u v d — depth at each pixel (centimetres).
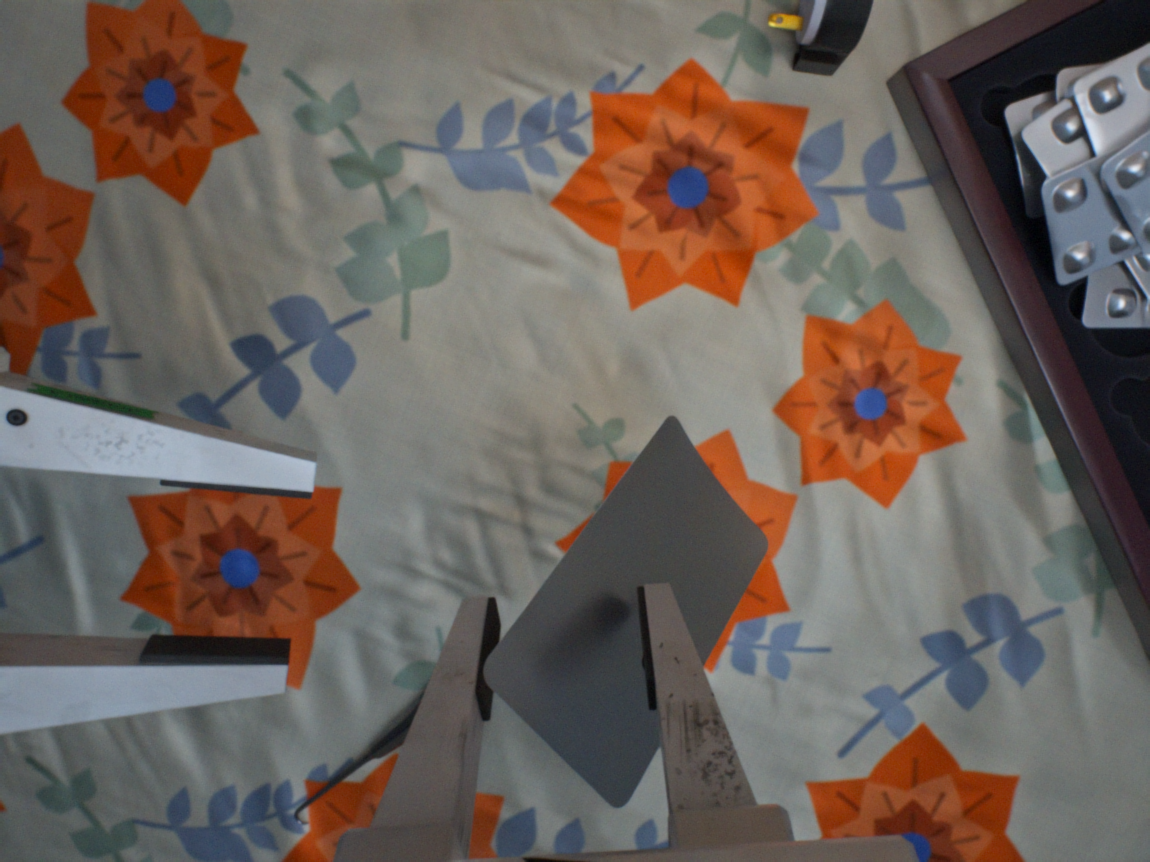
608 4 39.4
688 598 21.9
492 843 43.8
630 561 20.8
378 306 41.0
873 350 40.8
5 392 14.5
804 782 43.1
